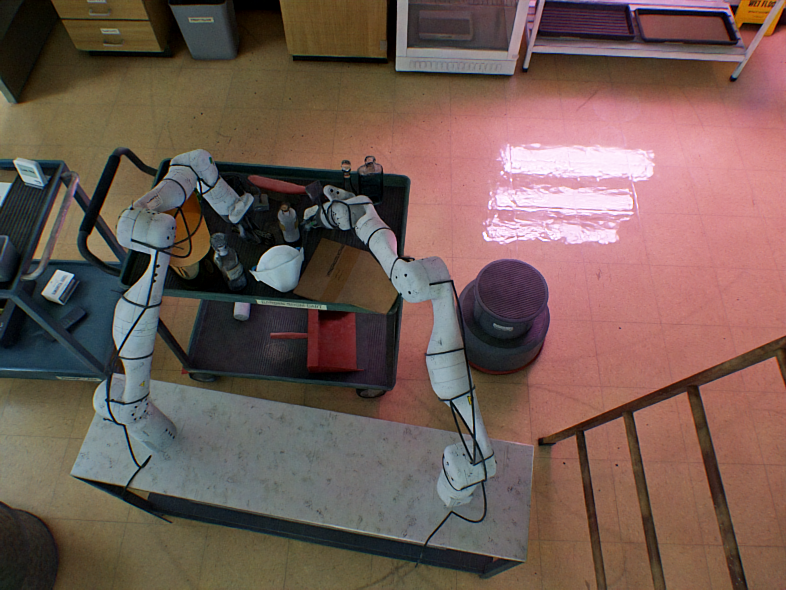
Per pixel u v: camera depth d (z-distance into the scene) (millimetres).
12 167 1915
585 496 1962
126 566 2096
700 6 3386
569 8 3324
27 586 1916
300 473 1588
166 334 1970
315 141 3071
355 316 2374
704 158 3047
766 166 3027
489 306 2203
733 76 3297
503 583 2085
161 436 1550
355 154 3031
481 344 2329
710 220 2856
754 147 3089
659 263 2734
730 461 2298
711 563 2120
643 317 2598
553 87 3283
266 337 2331
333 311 2384
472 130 3120
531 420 2371
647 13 3321
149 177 2947
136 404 1350
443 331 1295
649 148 3075
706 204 2903
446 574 2097
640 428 2359
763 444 2331
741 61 3209
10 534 1866
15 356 2262
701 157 3050
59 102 3194
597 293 2654
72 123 3120
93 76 3293
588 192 2930
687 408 2400
